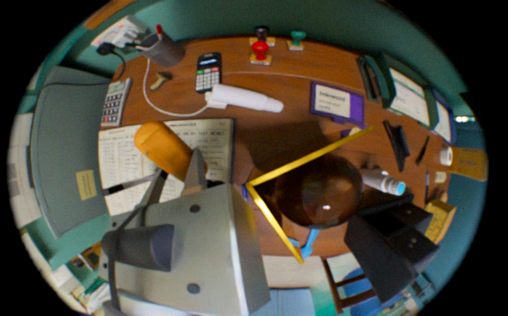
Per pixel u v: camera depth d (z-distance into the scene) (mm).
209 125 245
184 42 223
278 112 244
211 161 257
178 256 53
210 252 51
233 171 271
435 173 206
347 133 127
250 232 76
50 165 142
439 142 183
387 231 213
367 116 222
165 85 252
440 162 194
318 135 244
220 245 53
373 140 230
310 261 1165
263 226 290
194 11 115
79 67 137
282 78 229
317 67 214
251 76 234
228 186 78
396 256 95
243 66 231
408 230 141
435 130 170
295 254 141
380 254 133
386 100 190
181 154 140
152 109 266
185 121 248
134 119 275
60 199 177
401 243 124
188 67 240
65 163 205
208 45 223
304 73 221
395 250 106
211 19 155
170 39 159
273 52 217
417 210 177
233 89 186
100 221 647
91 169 319
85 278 590
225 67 234
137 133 102
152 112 267
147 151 117
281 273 1233
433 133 184
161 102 261
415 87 157
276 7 109
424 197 227
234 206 71
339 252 288
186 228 65
